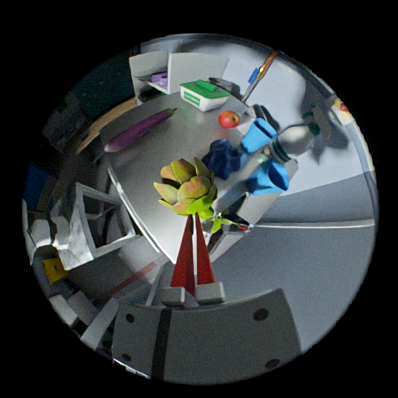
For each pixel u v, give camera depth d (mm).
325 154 218
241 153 264
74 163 896
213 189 185
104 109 924
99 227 747
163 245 234
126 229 889
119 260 969
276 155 262
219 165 248
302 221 299
